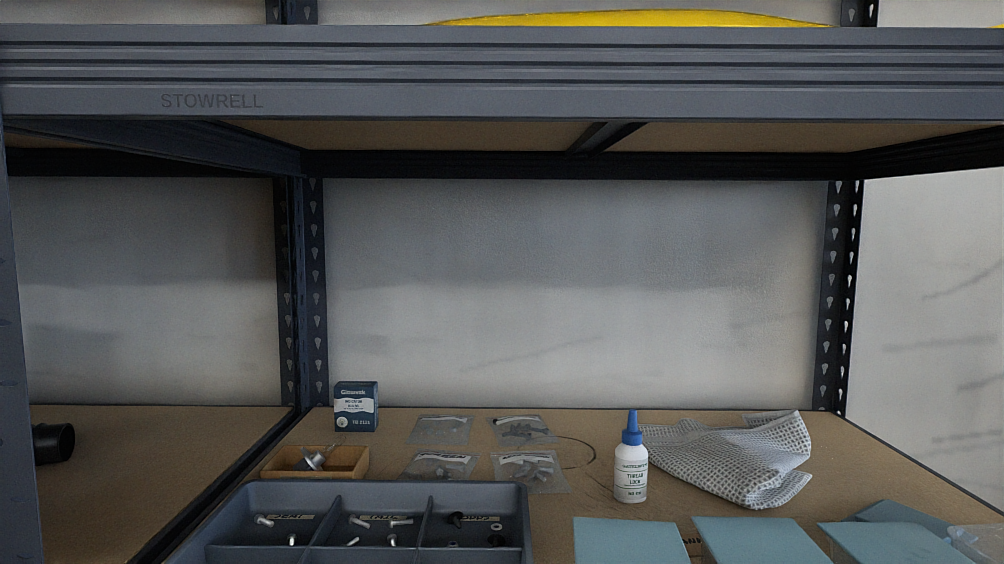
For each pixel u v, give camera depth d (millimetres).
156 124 530
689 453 723
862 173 880
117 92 329
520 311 959
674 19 407
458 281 953
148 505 631
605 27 323
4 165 332
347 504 609
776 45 324
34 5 905
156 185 938
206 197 939
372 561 513
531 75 326
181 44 326
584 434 842
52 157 914
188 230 946
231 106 329
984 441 980
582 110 328
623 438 641
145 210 943
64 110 330
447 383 974
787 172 911
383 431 849
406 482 609
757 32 323
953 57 323
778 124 617
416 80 328
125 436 824
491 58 325
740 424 886
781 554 447
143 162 915
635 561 437
